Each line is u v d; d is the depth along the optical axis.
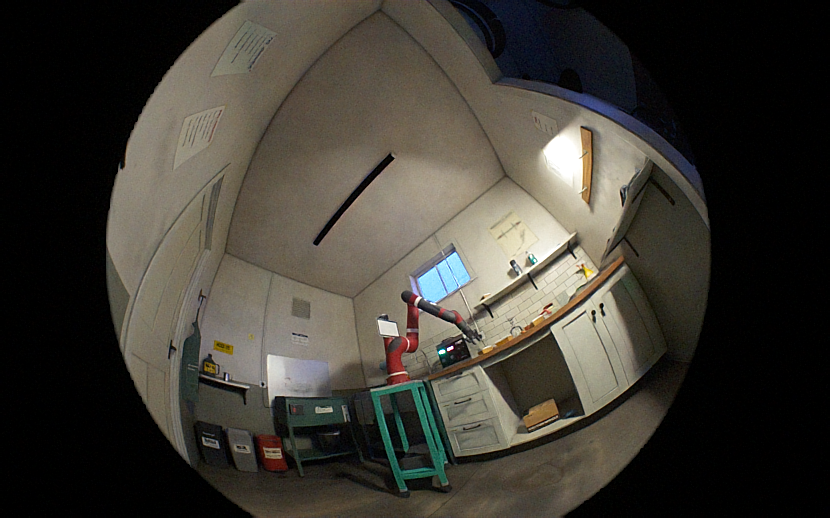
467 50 0.649
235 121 0.526
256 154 1.252
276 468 0.602
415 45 0.916
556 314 0.922
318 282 2.909
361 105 1.281
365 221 2.280
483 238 2.171
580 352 0.727
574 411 0.604
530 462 0.465
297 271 2.588
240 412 0.931
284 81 0.707
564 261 1.422
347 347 2.724
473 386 1.102
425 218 2.496
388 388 1.034
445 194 2.273
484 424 0.901
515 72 1.284
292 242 2.177
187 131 0.210
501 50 0.617
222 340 1.286
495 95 0.937
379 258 2.859
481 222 2.267
